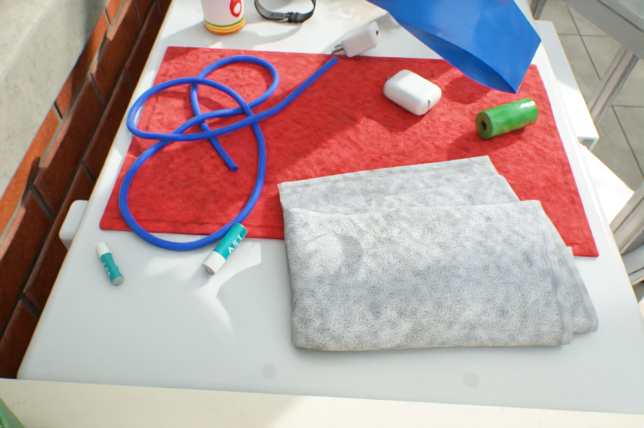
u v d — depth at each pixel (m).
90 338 0.412
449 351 0.413
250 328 0.421
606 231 0.492
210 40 0.662
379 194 0.495
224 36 0.668
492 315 0.403
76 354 0.404
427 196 0.475
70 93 0.716
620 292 0.451
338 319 0.392
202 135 0.530
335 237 0.431
